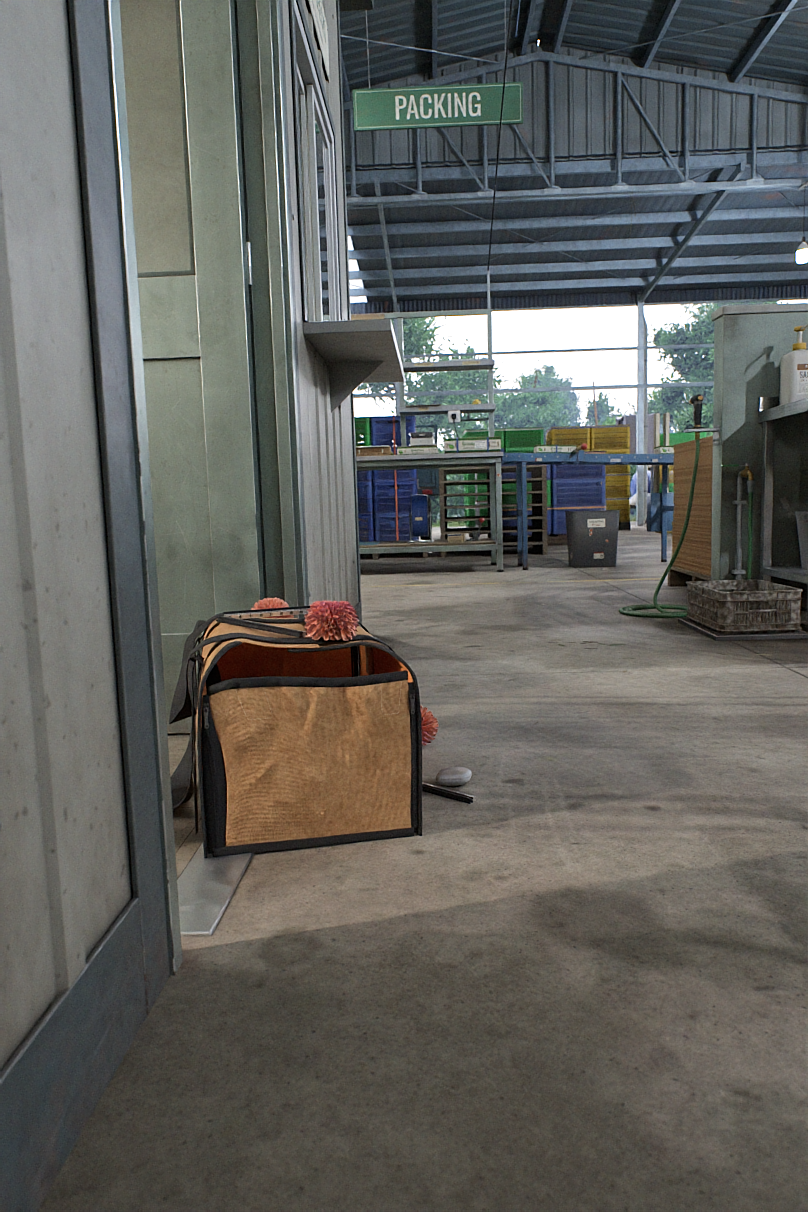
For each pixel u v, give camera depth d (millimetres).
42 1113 641
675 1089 740
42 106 705
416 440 6425
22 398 642
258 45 1790
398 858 1240
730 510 3634
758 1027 823
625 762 1655
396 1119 714
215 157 1779
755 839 1269
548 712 2060
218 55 1754
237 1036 833
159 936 912
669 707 2073
